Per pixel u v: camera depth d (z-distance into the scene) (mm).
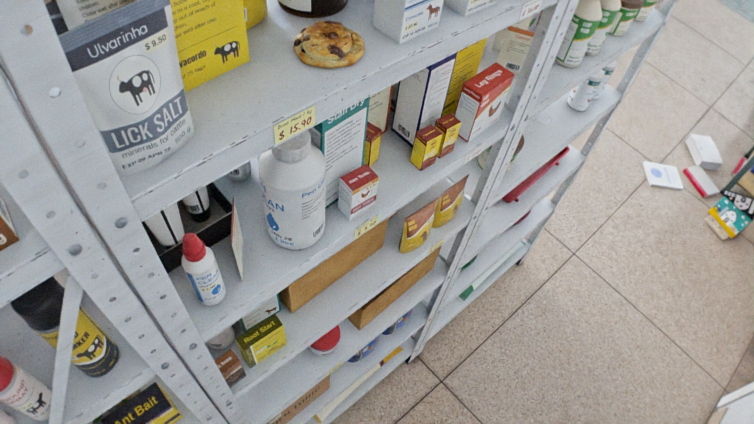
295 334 1007
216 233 738
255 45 558
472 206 1235
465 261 1520
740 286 2463
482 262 1877
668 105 3303
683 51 3763
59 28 2522
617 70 3473
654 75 3498
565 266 2448
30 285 397
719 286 2452
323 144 680
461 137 928
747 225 2590
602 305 2335
